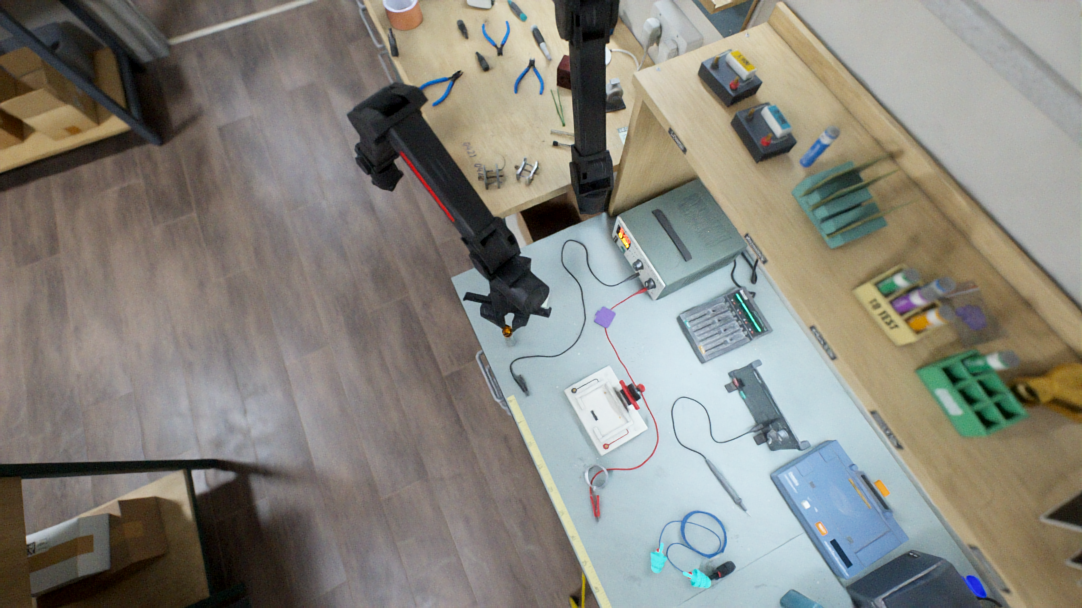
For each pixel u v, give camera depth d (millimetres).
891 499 852
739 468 874
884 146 617
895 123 598
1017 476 477
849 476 839
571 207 1686
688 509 850
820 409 910
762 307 986
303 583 1495
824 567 815
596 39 655
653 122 780
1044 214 517
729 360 947
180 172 2061
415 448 1638
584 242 1045
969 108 539
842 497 827
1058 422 495
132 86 2096
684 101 653
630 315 983
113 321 1817
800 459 855
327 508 1572
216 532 1551
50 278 1885
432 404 1692
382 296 1842
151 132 2052
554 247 1041
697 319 961
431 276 1870
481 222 642
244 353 1766
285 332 1794
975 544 459
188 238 1944
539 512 1561
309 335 1788
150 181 2045
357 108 593
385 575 1500
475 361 1746
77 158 2091
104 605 1336
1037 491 472
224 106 2191
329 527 1551
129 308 1836
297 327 1800
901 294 518
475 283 1013
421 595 1479
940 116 570
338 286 1859
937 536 831
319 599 1479
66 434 1669
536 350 959
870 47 611
